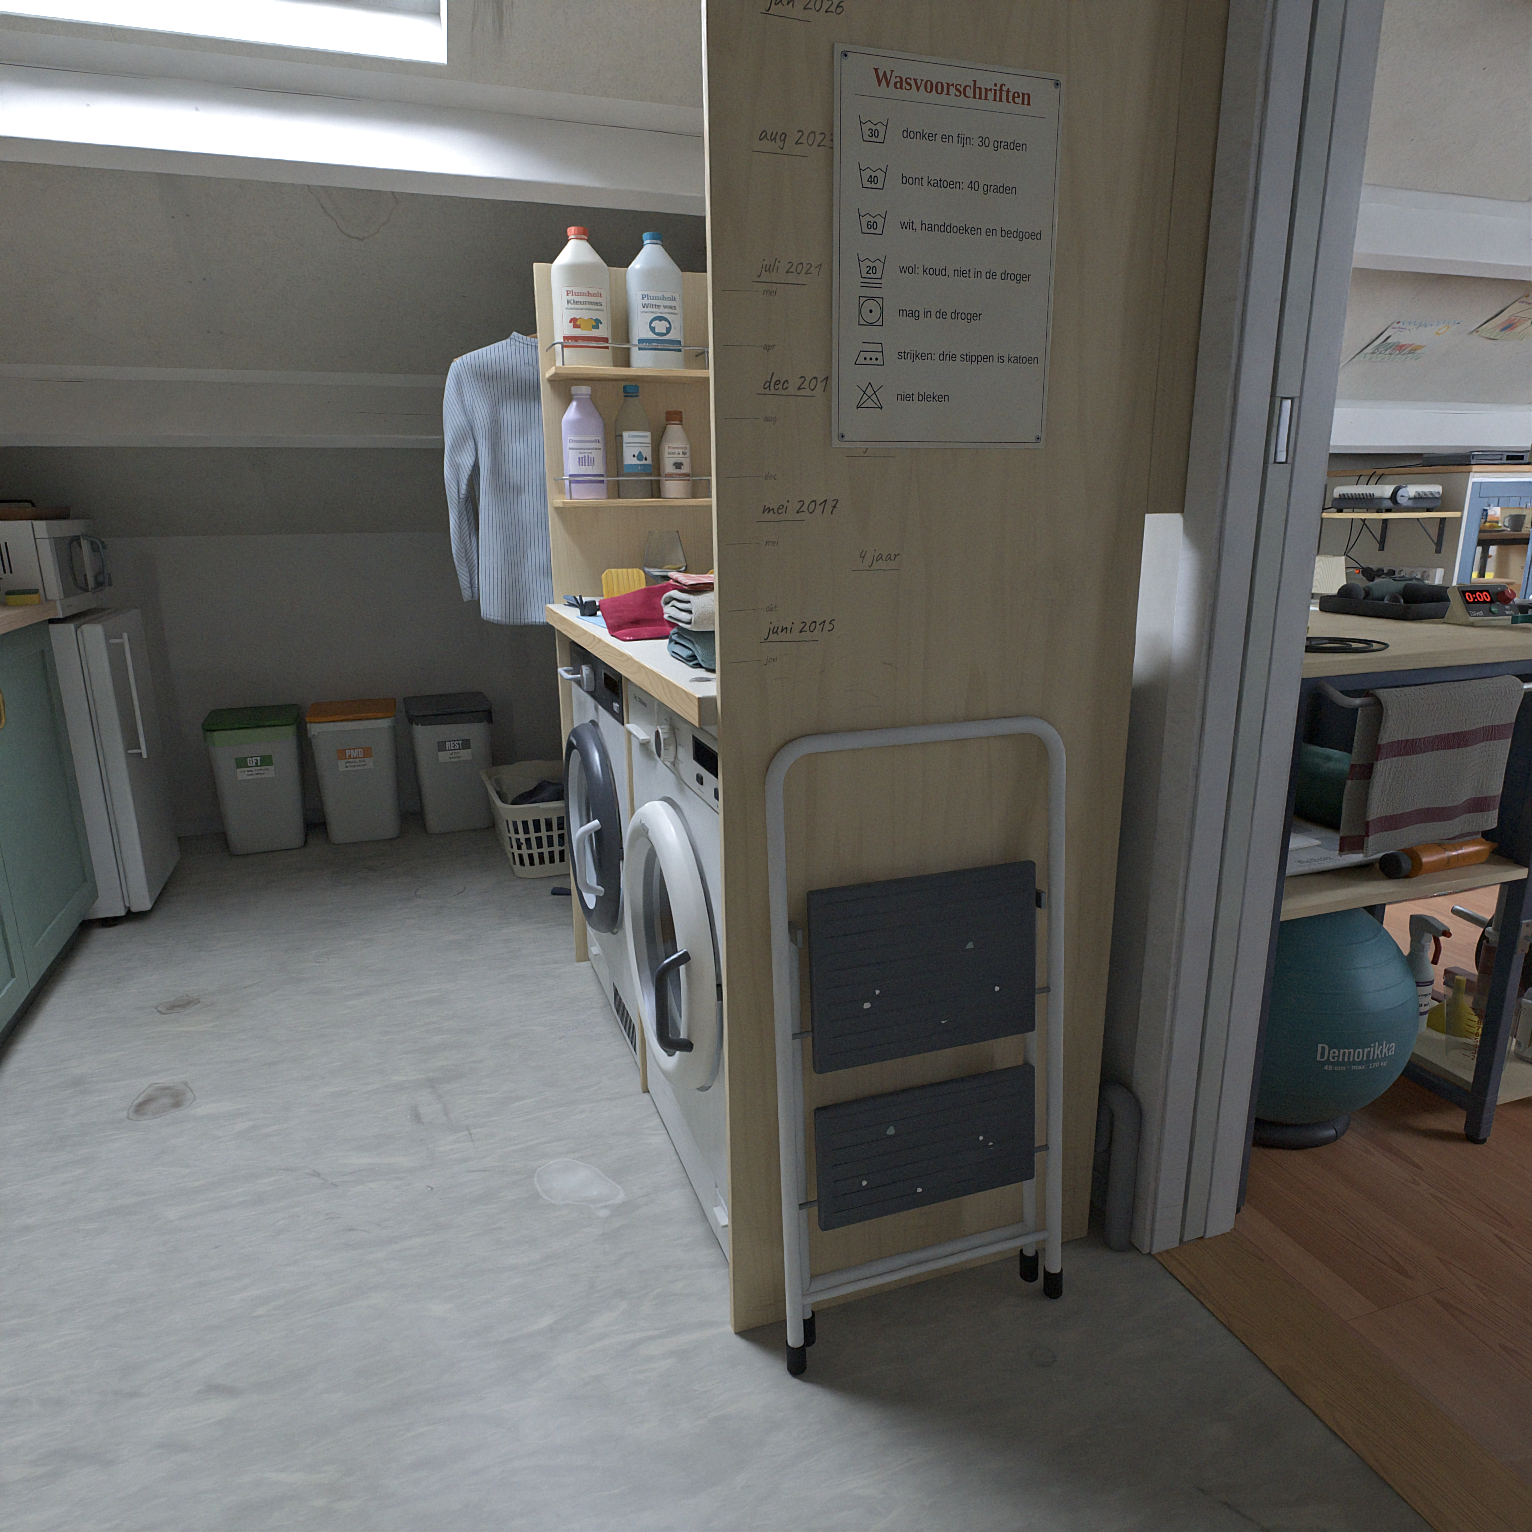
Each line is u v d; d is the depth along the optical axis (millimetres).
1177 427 1337
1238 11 1206
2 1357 1424
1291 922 1769
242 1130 1938
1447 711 1466
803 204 1117
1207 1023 1510
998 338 1223
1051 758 1373
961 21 1126
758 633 1216
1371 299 3404
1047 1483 1224
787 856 1299
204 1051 2222
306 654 3684
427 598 3773
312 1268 1584
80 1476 1247
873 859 1341
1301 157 1223
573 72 2139
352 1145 1888
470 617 3838
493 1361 1408
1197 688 1370
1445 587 1966
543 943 2749
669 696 1358
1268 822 1458
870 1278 1405
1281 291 1267
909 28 1110
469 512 2406
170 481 3182
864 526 1228
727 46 1056
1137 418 1315
